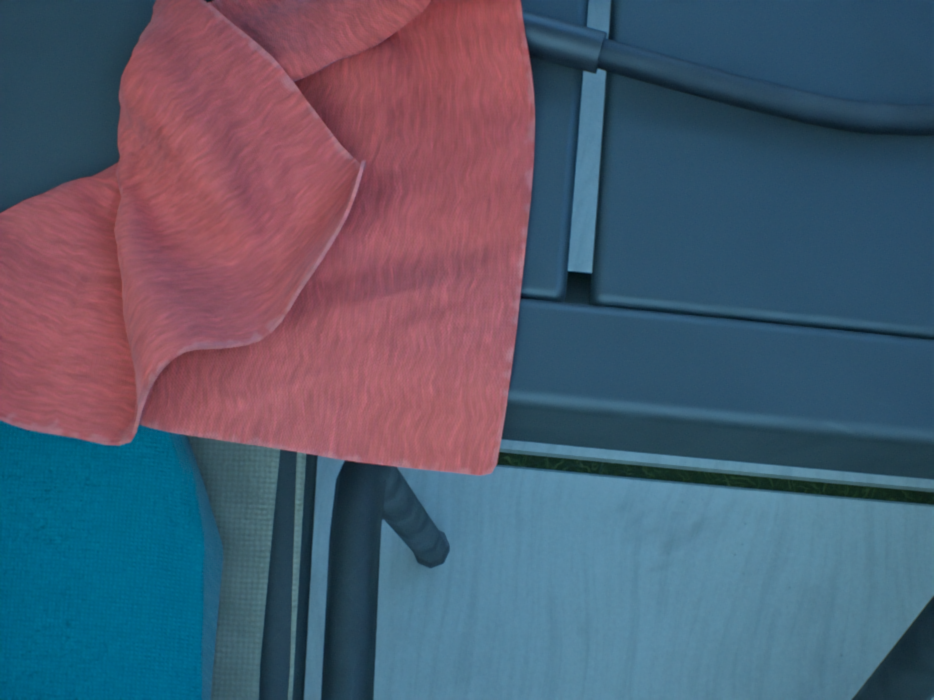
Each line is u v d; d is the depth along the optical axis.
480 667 1.070
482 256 0.384
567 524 1.111
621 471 1.129
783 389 0.372
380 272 0.381
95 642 0.587
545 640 1.078
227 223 0.377
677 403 0.370
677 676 1.069
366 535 0.678
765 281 0.384
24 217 0.379
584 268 1.190
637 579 1.096
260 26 0.401
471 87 0.402
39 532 0.599
